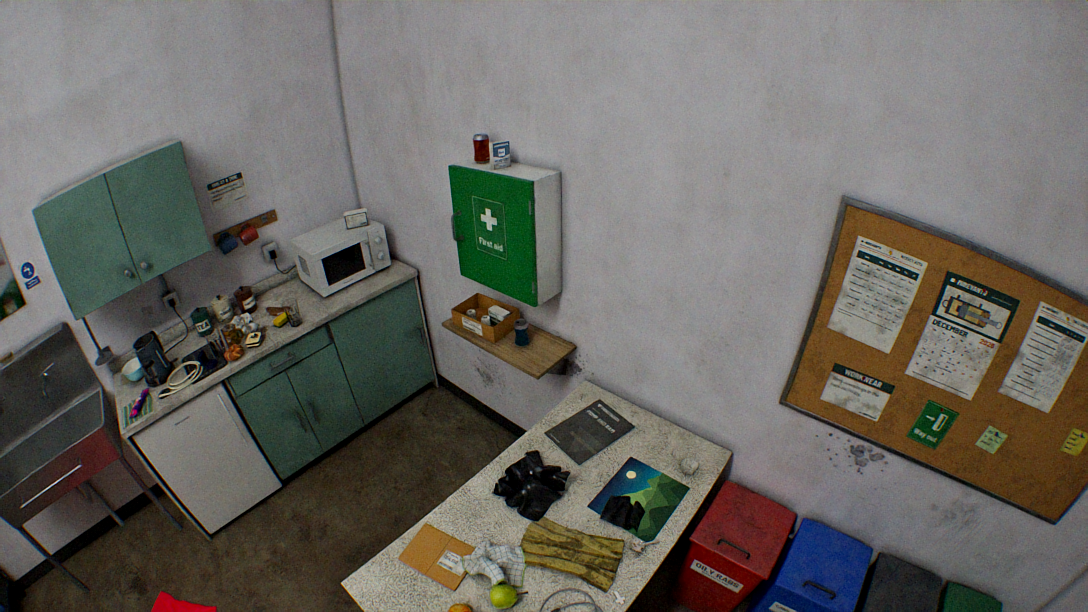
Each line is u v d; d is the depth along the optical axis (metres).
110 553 1.640
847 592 1.156
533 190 1.515
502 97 1.607
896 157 0.861
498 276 1.822
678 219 1.377
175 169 1.545
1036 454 0.765
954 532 1.051
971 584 1.025
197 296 2.063
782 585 1.236
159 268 1.626
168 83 1.536
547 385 2.233
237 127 1.936
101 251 1.360
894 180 0.889
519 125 1.619
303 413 2.233
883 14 0.714
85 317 1.532
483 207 1.696
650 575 1.209
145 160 1.411
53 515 1.421
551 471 1.496
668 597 1.776
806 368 1.268
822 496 1.416
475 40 1.554
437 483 2.369
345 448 2.560
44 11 0.809
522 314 2.112
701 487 1.471
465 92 1.715
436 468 2.457
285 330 2.053
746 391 1.478
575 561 1.264
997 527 0.915
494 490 1.483
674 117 1.227
